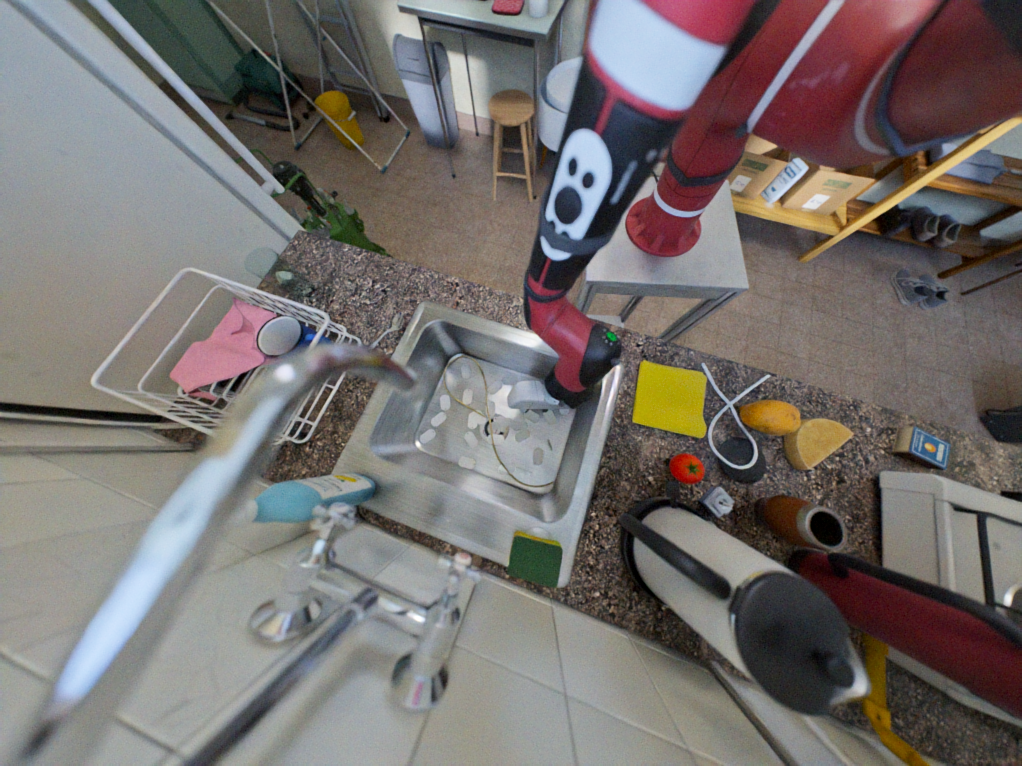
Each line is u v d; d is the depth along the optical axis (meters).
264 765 0.151
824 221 1.434
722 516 0.447
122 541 0.259
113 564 0.234
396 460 0.498
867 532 0.438
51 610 0.186
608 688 0.293
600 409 0.496
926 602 0.289
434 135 1.846
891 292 1.564
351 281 0.580
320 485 0.357
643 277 0.588
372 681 0.215
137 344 0.458
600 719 0.253
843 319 1.517
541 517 0.463
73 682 0.064
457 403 0.676
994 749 0.364
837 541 0.361
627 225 0.615
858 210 1.544
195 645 0.196
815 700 0.210
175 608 0.077
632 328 1.512
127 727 0.148
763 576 0.238
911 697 0.380
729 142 0.405
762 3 0.268
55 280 0.367
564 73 1.405
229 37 1.906
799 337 1.489
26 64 0.308
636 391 0.500
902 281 1.535
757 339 1.487
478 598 0.367
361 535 0.418
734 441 0.470
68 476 0.319
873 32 0.237
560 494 0.533
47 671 0.157
